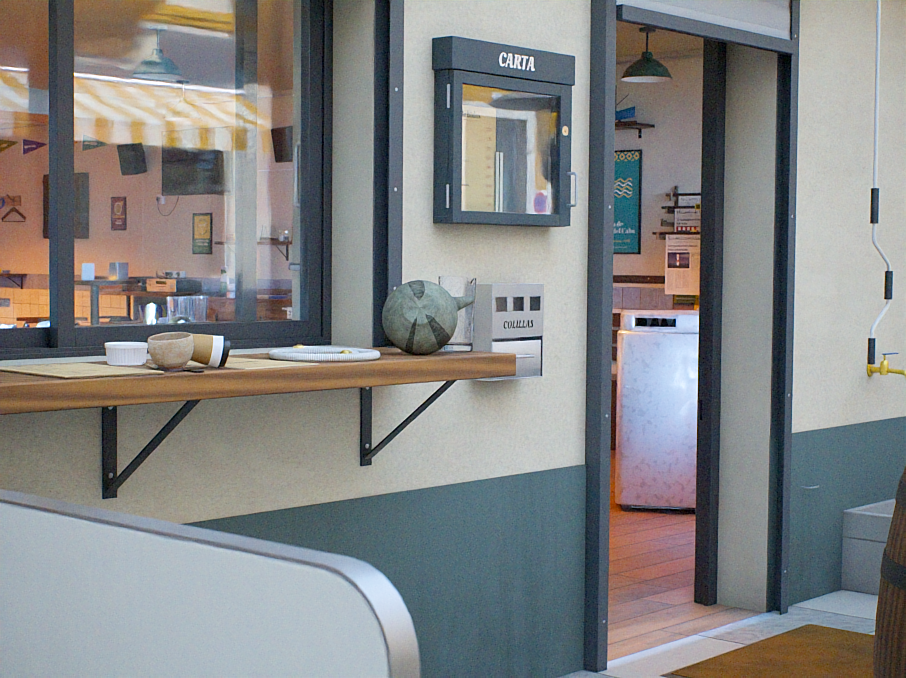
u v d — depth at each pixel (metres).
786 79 5.399
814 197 5.598
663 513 7.598
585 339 4.633
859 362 5.898
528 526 4.462
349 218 4.011
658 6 4.759
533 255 4.438
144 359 3.246
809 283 5.596
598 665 4.651
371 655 0.834
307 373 3.274
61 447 3.302
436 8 4.100
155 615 0.962
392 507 4.046
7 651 1.080
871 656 4.827
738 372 5.510
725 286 5.535
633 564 6.314
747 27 5.135
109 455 3.385
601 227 4.586
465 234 4.221
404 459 4.080
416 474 4.117
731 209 5.508
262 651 0.895
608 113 4.576
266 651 0.892
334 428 3.890
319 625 0.860
